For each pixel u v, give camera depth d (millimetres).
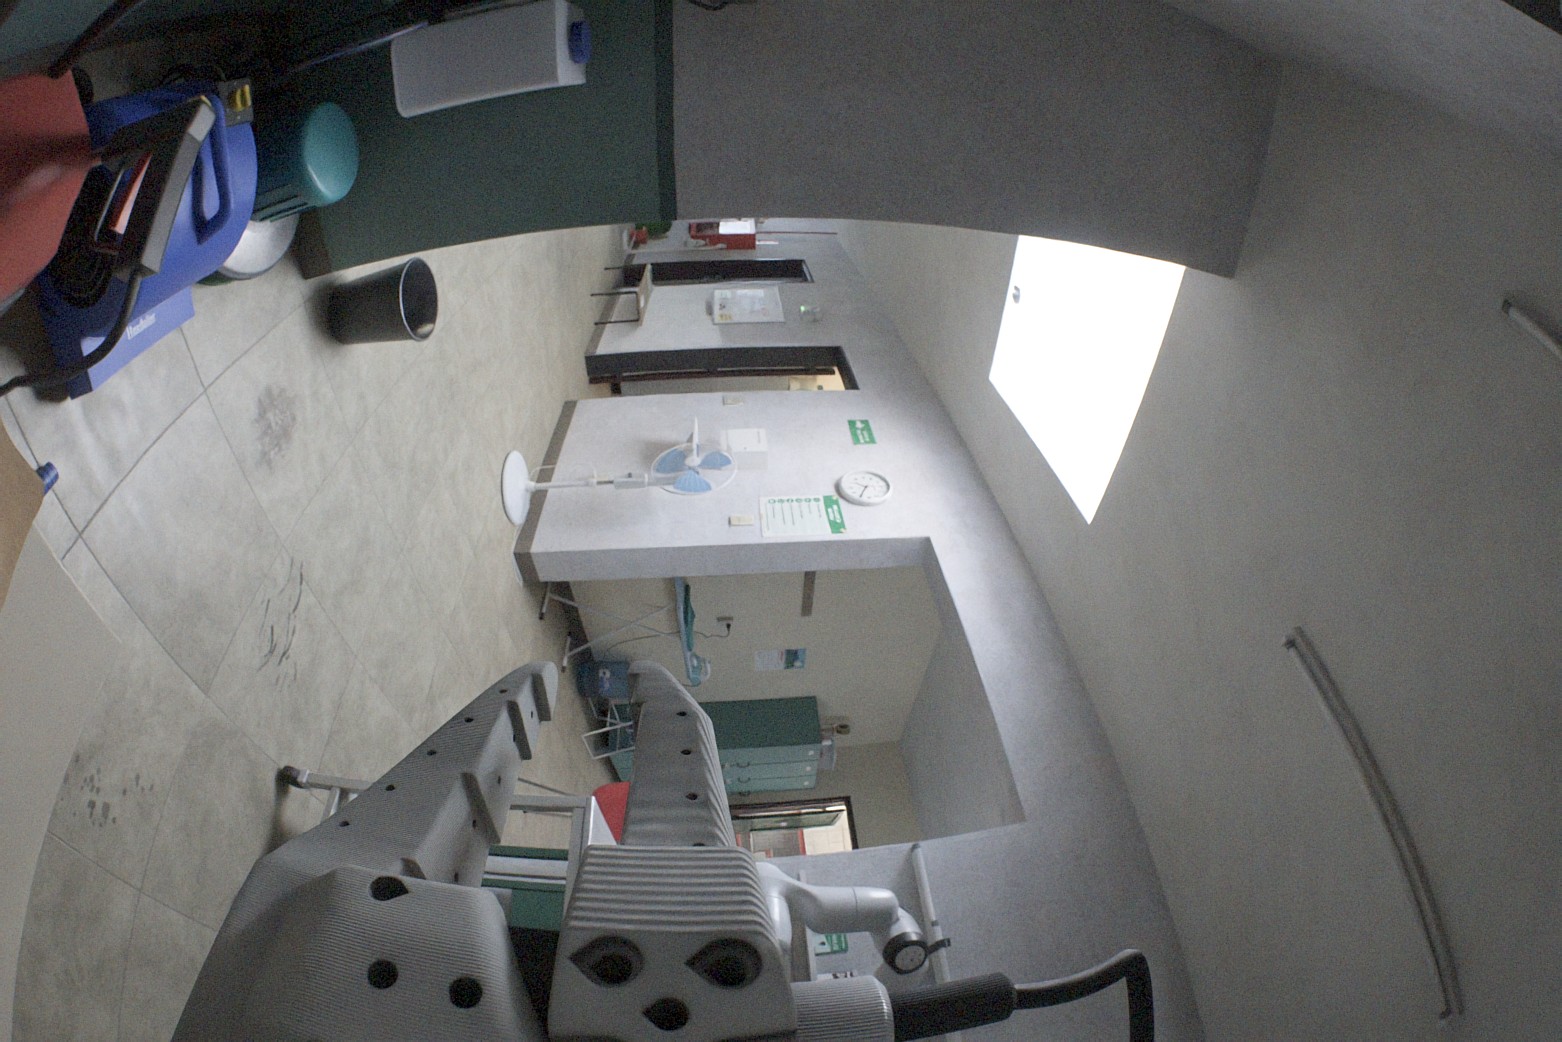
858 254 6379
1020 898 1787
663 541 3091
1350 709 1047
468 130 1038
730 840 71
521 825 2673
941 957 1564
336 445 1422
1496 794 528
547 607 3569
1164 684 1907
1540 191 307
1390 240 792
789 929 1075
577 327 4436
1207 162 1164
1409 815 777
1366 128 733
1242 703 1487
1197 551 1739
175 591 782
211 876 714
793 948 1586
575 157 1133
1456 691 708
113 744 550
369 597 1593
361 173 1039
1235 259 1365
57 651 112
